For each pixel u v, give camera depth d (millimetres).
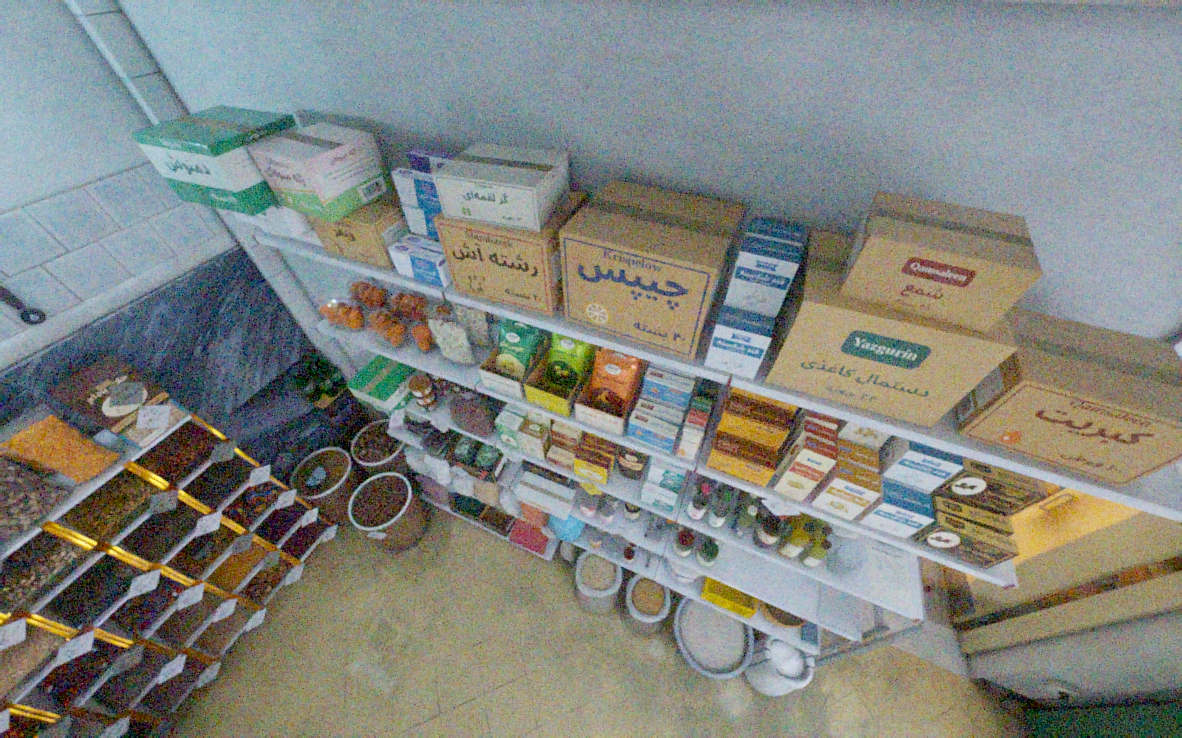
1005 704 2409
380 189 1424
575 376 1614
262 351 2525
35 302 1650
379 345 1874
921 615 1515
